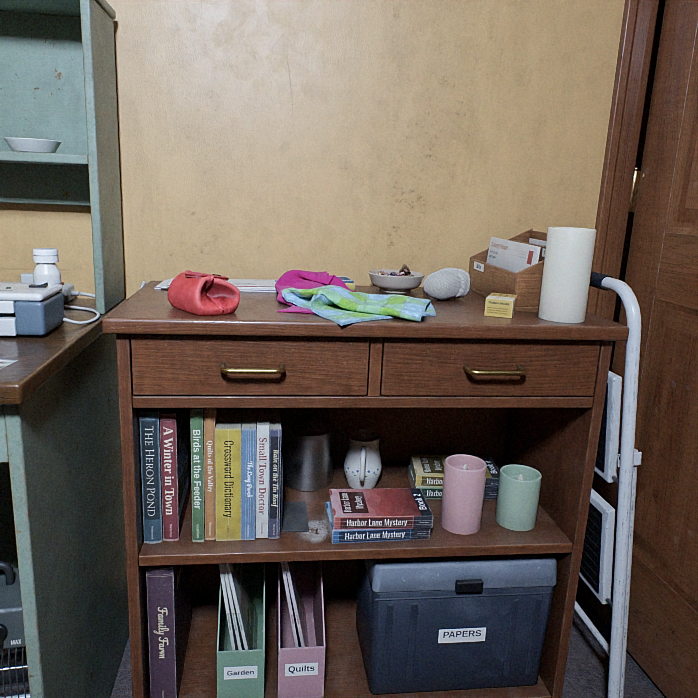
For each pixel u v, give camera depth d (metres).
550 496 1.231
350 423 1.407
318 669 1.172
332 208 1.346
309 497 1.266
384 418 1.414
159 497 1.065
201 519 1.081
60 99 1.199
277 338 0.980
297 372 0.997
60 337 0.964
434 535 1.144
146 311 0.983
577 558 1.144
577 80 1.343
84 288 1.323
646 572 1.371
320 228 1.353
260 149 1.300
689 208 1.244
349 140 1.317
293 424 1.318
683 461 1.259
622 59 1.327
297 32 1.255
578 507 1.121
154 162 1.281
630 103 1.355
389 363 1.012
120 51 1.226
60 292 1.029
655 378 1.348
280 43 1.257
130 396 0.974
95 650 1.145
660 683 1.324
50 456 0.890
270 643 1.324
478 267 1.308
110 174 1.174
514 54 1.315
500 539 1.140
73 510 1.002
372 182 1.343
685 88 1.254
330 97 1.292
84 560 1.067
